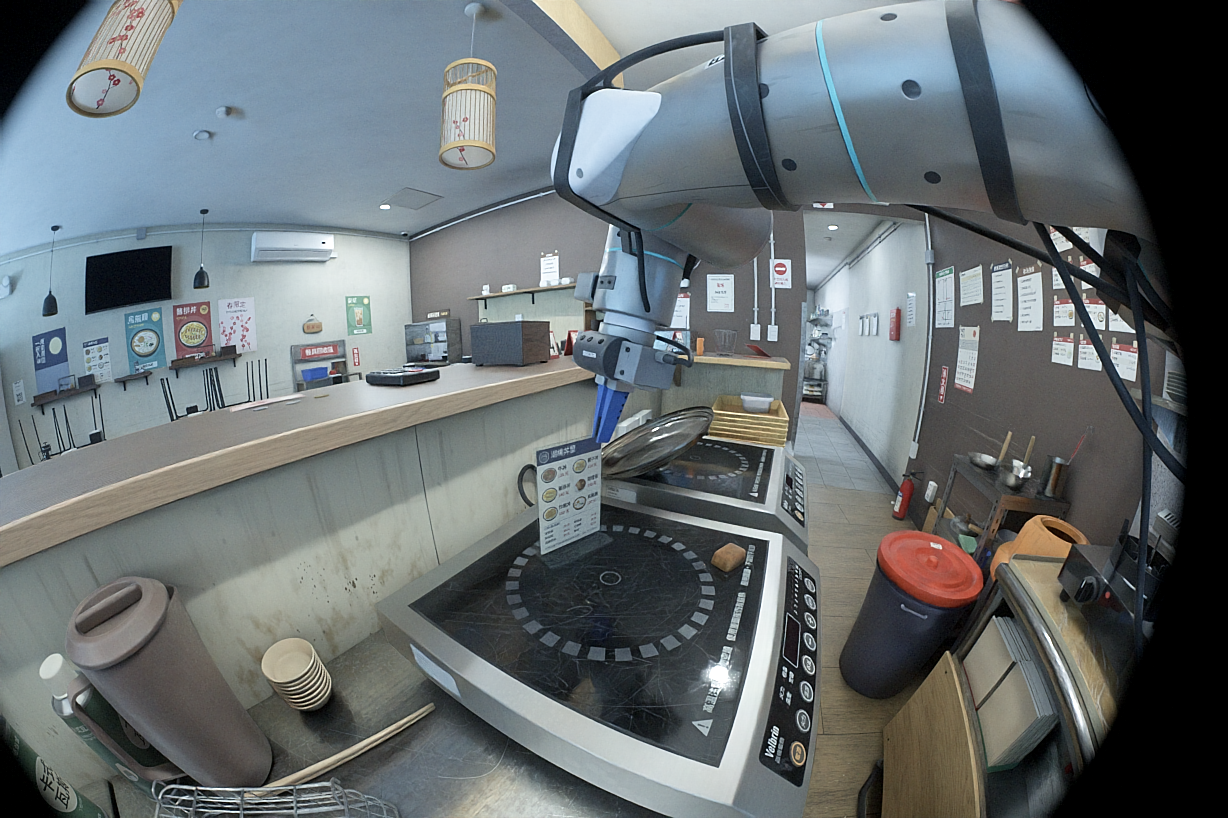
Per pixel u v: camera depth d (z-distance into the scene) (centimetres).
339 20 68.3
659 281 35.1
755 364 103.7
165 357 210.9
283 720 25.6
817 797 47.2
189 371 235.7
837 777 50.6
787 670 24.2
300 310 332.7
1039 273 45.2
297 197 238.7
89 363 138.7
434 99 150.4
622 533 49.0
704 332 270.1
